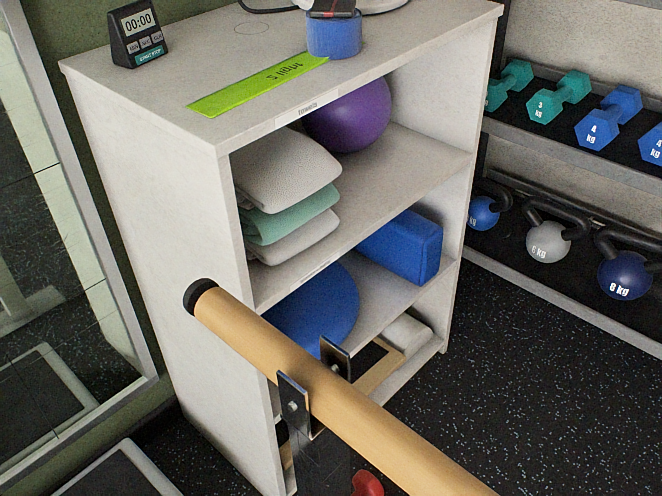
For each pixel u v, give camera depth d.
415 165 1.108
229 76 0.770
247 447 1.153
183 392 1.294
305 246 0.913
